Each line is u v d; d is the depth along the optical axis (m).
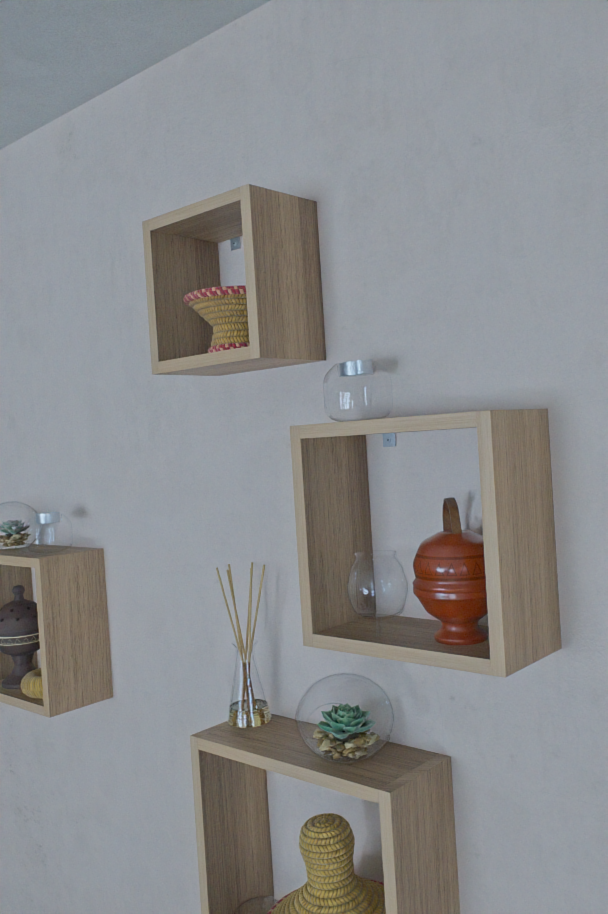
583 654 0.849
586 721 0.851
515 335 0.880
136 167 1.286
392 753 0.979
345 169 1.018
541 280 0.858
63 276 1.433
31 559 1.320
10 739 1.638
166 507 1.280
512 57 0.866
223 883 1.097
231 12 1.108
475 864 0.947
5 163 1.539
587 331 0.829
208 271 1.157
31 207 1.488
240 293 0.992
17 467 1.567
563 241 0.840
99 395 1.381
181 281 1.120
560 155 0.838
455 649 0.828
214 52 1.159
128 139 1.295
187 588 1.257
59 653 1.326
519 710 0.900
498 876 0.928
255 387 1.140
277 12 1.078
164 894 1.335
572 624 0.855
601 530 0.830
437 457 0.952
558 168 0.840
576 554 0.848
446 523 0.909
